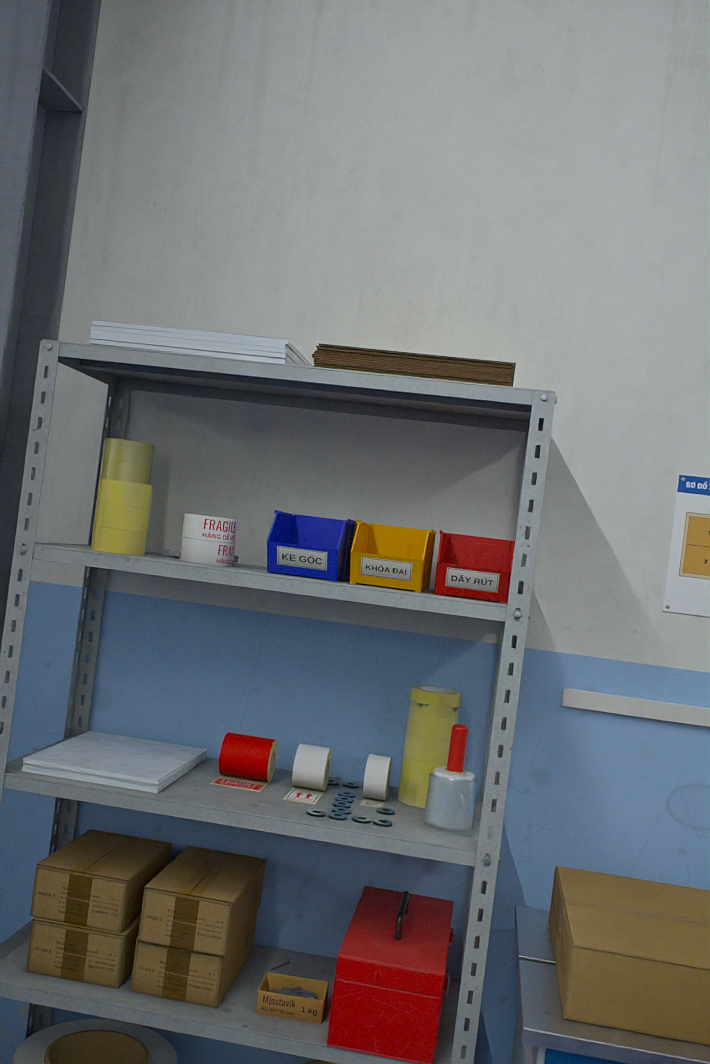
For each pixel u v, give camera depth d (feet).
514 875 7.310
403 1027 6.049
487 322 7.440
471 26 7.514
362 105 7.609
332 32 7.655
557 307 7.375
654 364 7.271
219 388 7.635
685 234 7.266
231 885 6.671
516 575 6.036
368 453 7.534
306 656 7.557
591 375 7.329
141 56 7.855
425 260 7.514
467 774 6.517
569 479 7.331
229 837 7.599
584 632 7.288
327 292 7.608
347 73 7.631
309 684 7.548
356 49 7.627
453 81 7.521
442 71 7.534
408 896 6.865
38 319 7.871
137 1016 6.286
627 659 7.243
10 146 7.104
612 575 7.272
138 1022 6.284
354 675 7.504
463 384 6.116
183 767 6.911
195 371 6.949
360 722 7.489
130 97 7.858
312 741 7.534
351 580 6.420
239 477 7.662
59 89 7.490
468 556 6.940
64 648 7.813
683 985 5.269
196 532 6.562
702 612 7.169
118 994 6.436
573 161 7.387
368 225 7.579
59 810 7.697
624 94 7.350
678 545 7.203
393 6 7.597
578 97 7.394
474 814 6.875
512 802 7.325
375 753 7.468
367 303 7.564
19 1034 7.781
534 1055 5.420
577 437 7.331
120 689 7.744
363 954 6.163
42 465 6.456
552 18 7.434
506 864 7.319
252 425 7.659
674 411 7.244
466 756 7.378
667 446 7.244
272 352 6.433
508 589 6.242
